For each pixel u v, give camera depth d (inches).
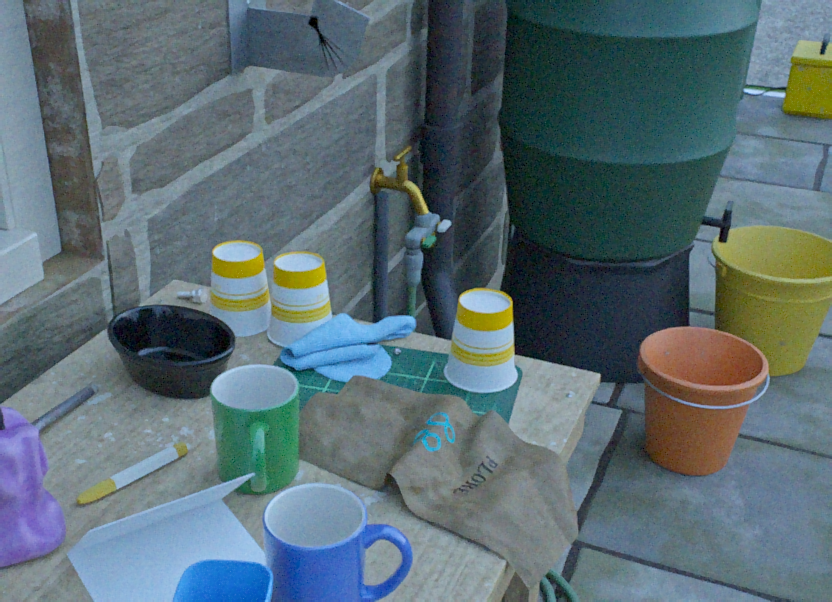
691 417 87.17
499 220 116.97
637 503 87.40
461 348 46.00
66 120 50.10
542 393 46.54
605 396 101.09
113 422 43.85
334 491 34.41
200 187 59.44
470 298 46.48
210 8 56.86
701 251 129.39
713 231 134.50
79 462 41.50
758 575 80.59
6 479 35.23
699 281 122.44
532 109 93.44
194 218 59.39
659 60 87.33
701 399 85.90
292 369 47.54
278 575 32.81
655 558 81.83
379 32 77.22
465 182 102.88
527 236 100.74
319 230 74.97
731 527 85.21
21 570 36.34
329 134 73.06
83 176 51.19
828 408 100.43
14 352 48.14
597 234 95.90
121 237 53.75
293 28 59.50
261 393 41.16
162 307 47.93
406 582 36.19
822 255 106.21
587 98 89.71
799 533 84.90
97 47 49.24
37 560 36.77
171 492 40.03
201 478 40.79
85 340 52.55
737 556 82.31
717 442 88.71
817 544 83.86
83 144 50.35
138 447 42.41
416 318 97.67
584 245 96.97
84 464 41.40
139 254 55.54
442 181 87.96
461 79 95.78
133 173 53.60
